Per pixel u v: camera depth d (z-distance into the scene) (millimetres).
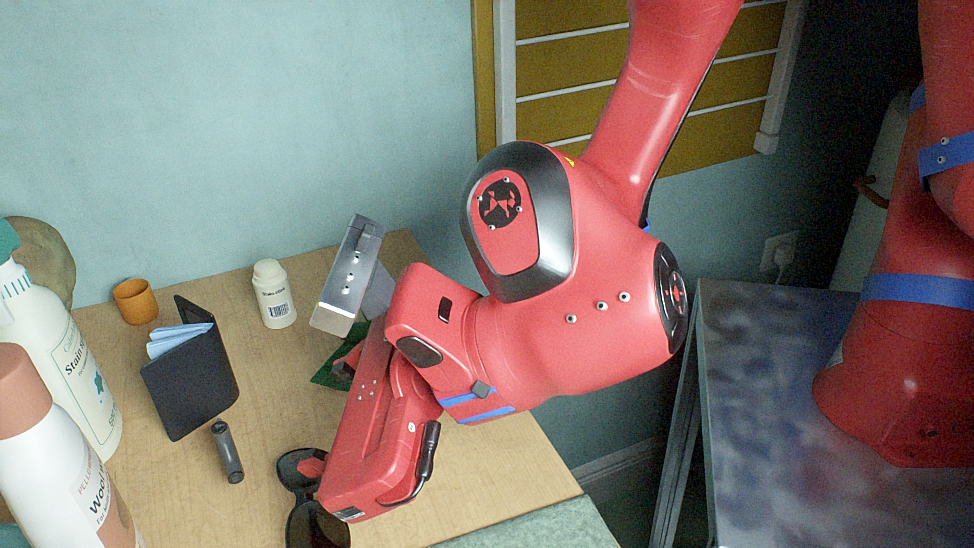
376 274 455
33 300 586
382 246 983
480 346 455
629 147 531
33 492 453
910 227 661
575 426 1481
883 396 713
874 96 1316
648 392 1528
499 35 881
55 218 816
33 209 801
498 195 444
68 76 745
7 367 435
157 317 861
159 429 706
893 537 652
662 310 409
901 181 670
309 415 717
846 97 1284
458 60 923
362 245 446
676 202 1243
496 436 686
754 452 740
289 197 926
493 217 443
